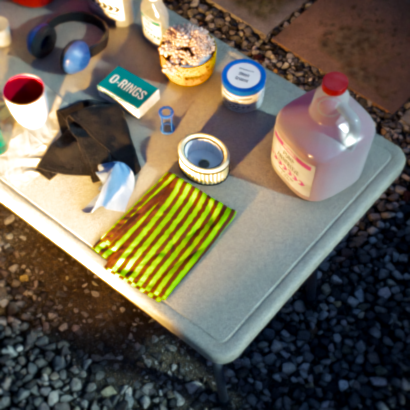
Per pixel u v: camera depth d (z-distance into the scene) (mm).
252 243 1537
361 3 2846
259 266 1512
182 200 1577
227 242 1538
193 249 1516
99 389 2152
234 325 1452
